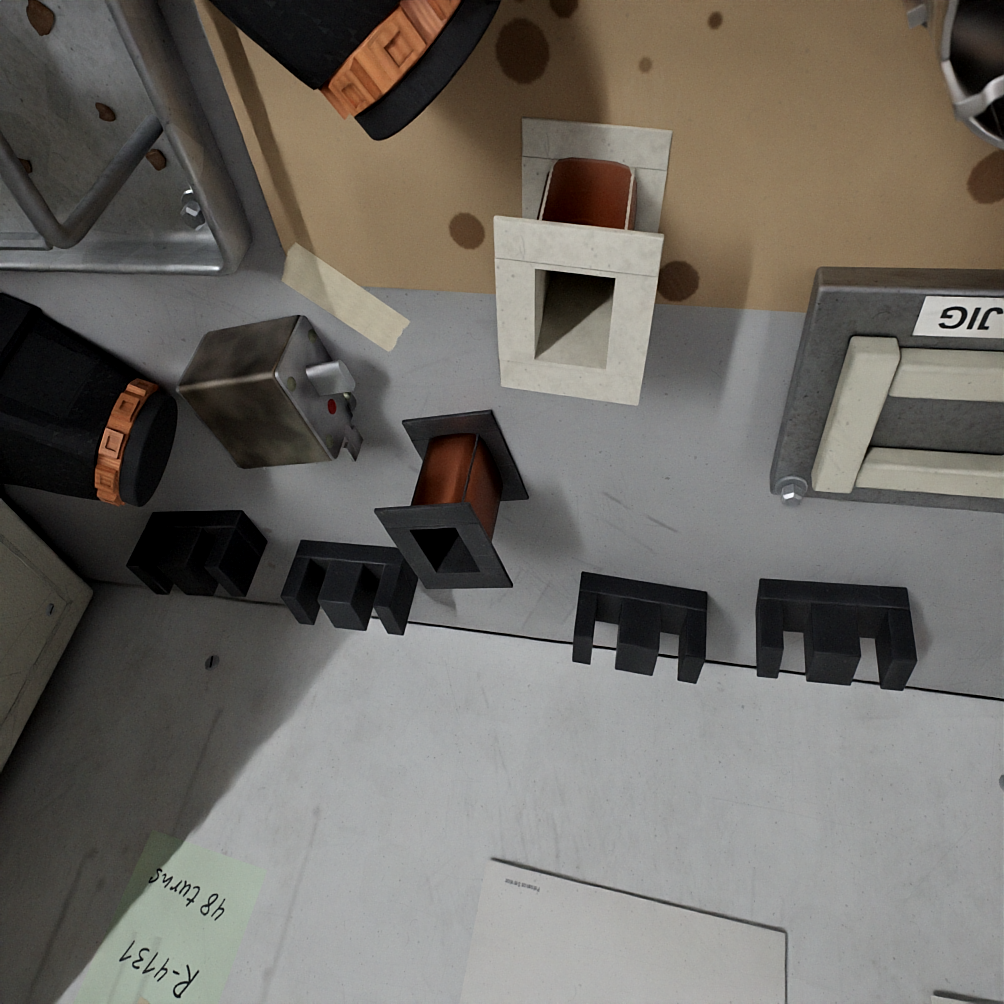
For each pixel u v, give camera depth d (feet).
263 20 0.480
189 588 1.300
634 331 0.634
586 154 0.671
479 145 0.688
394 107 0.510
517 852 1.212
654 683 1.339
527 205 0.721
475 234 0.761
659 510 1.046
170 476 1.243
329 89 0.527
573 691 1.351
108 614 1.584
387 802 1.285
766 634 1.067
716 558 1.105
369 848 1.246
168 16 0.660
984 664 1.173
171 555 1.264
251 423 0.920
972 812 1.156
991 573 1.003
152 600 1.589
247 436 0.942
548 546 1.172
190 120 0.698
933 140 0.605
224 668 1.474
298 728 1.382
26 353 0.954
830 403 0.795
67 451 0.942
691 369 0.842
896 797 1.182
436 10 0.474
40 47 0.692
